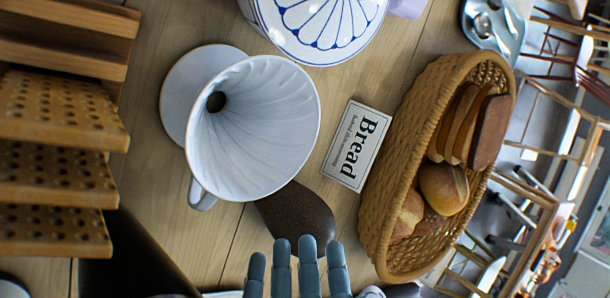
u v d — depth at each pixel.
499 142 0.476
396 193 0.404
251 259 0.254
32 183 0.125
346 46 0.269
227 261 0.378
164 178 0.301
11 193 0.117
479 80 0.525
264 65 0.235
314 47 0.251
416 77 0.452
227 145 0.278
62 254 0.138
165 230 0.318
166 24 0.255
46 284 0.258
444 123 0.450
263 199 0.333
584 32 1.854
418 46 0.436
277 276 0.261
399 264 0.529
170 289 0.186
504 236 3.907
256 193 0.263
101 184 0.150
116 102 0.242
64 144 0.126
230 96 0.290
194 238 0.341
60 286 0.267
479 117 0.423
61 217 0.155
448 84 0.392
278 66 0.239
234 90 0.283
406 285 0.638
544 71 2.899
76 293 0.279
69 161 0.156
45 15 0.166
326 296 0.519
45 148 0.157
